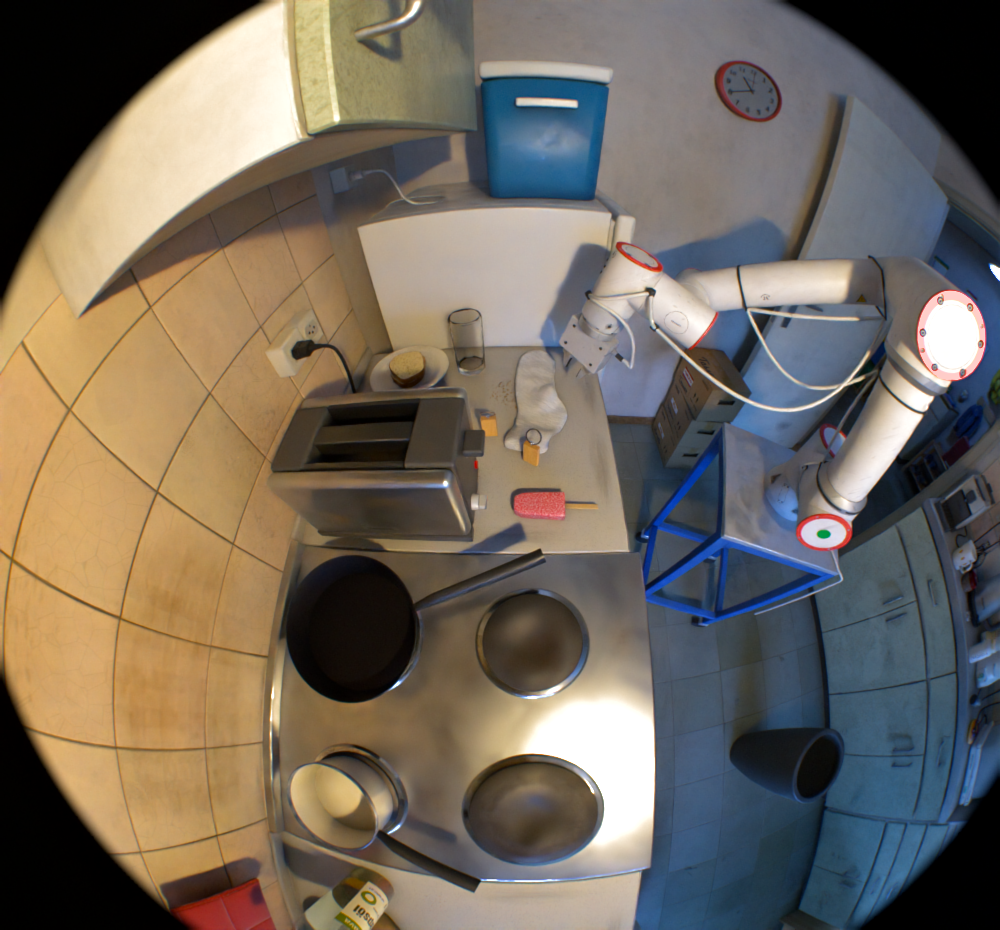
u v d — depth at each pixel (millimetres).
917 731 337
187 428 262
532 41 305
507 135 405
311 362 530
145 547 194
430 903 200
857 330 918
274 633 404
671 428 1571
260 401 401
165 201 53
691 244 918
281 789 282
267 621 401
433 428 400
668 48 258
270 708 339
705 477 1658
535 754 357
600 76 267
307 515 436
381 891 186
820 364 1148
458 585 418
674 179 706
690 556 763
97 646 97
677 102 445
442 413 413
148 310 161
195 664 235
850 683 807
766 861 540
